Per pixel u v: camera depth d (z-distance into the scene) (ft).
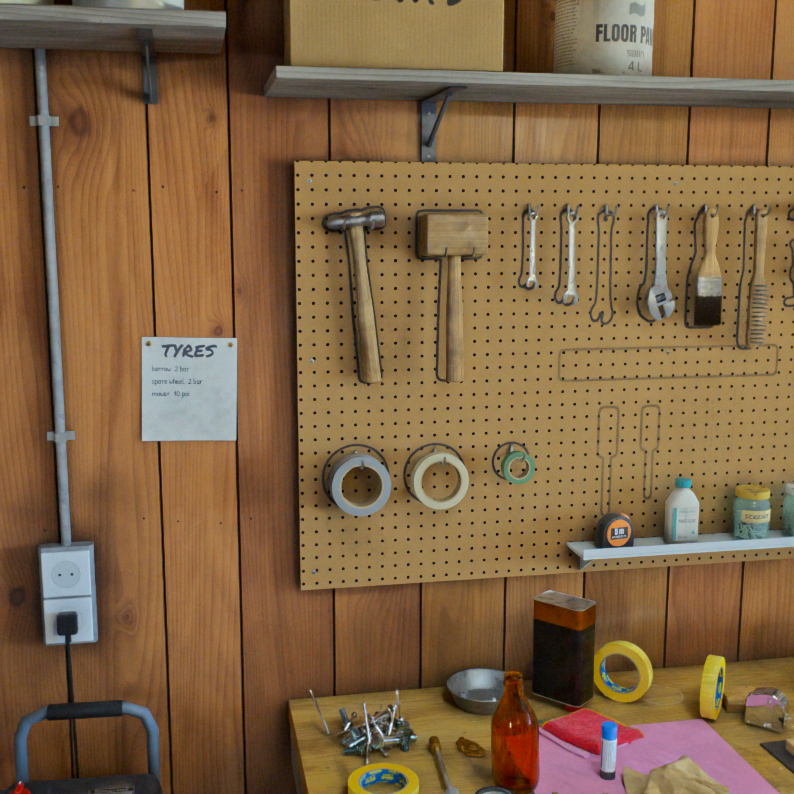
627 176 6.612
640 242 6.700
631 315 6.770
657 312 6.665
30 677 6.497
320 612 6.789
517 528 6.861
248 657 6.746
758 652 7.464
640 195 6.649
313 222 6.286
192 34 5.382
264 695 6.808
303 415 6.467
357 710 6.684
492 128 6.486
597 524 6.803
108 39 5.534
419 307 6.495
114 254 6.182
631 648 6.727
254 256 6.338
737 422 7.039
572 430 6.822
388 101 6.340
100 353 6.260
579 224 6.603
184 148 6.160
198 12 5.124
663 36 6.599
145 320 6.278
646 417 6.906
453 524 6.771
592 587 7.131
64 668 6.529
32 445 6.271
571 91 5.910
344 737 6.232
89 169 6.079
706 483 7.069
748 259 6.861
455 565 6.820
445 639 6.986
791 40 6.764
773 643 7.476
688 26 6.619
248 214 6.291
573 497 6.901
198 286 6.304
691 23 6.619
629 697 6.770
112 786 5.975
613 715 6.620
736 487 6.983
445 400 6.625
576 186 6.559
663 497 7.025
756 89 5.866
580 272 6.656
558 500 6.884
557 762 6.031
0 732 6.518
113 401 6.320
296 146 6.280
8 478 6.276
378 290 6.428
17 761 6.179
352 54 5.466
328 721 6.537
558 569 6.965
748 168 6.758
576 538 6.953
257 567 6.659
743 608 7.382
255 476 6.561
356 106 6.309
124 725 6.663
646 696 6.884
